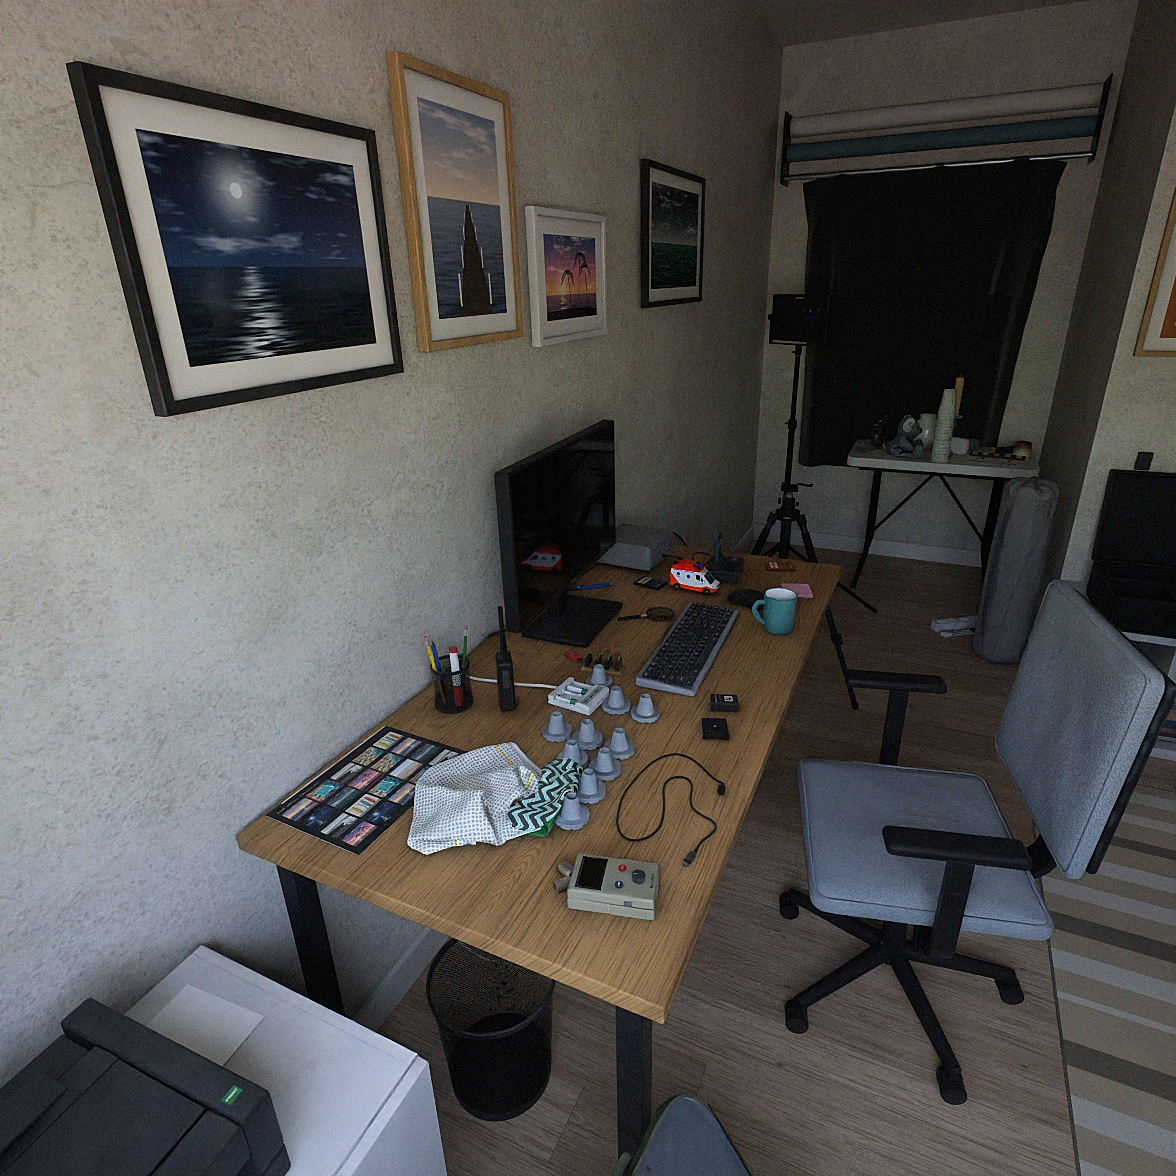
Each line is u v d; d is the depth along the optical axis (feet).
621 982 3.050
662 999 2.973
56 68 2.724
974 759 8.244
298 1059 3.246
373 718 4.938
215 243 3.310
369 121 4.148
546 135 5.856
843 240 12.174
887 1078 5.015
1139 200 8.125
